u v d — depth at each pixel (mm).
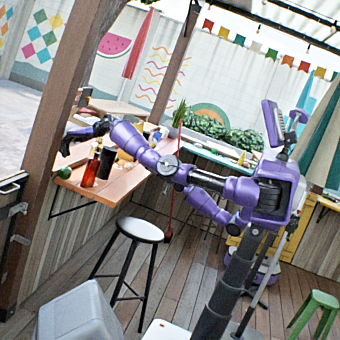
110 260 4135
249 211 2260
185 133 10504
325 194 5492
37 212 2627
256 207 2112
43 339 1696
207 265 4815
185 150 5690
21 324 2768
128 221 3071
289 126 7889
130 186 3065
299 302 4671
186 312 3712
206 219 5799
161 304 3699
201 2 5428
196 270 4595
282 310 4349
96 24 2359
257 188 2084
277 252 3260
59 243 3395
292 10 4416
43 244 3009
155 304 3665
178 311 3683
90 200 3840
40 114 2426
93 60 9519
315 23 4883
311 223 5600
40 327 1783
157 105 5635
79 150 3264
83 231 4022
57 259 3500
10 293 2657
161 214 5861
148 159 2340
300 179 2362
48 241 3093
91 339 1643
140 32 7611
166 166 2279
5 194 2114
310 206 4345
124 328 3177
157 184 5820
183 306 3793
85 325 1653
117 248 4435
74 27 2314
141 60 10942
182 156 5709
